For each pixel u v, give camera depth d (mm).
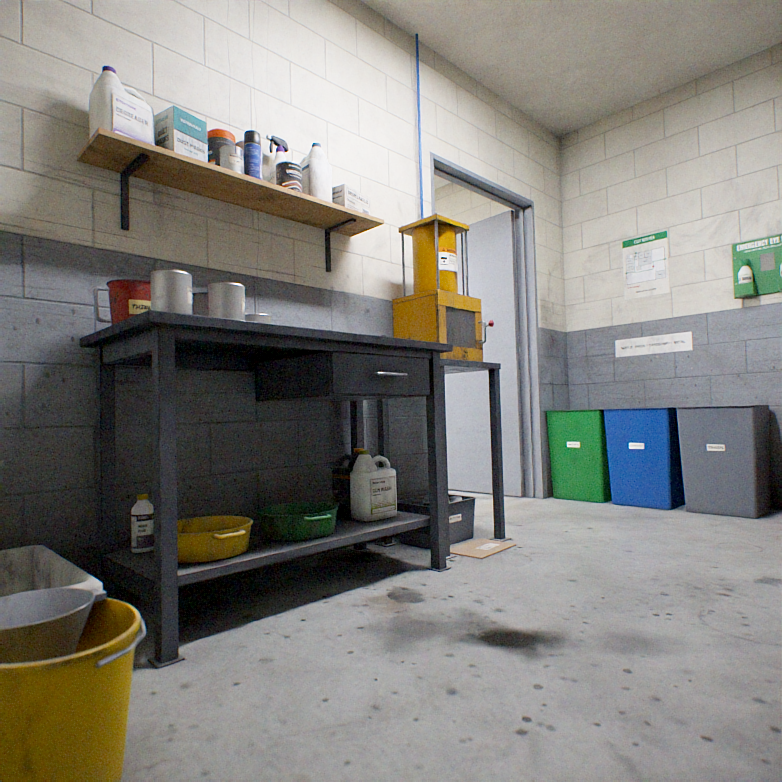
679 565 2120
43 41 1771
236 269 2217
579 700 1155
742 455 2986
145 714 1148
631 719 1080
